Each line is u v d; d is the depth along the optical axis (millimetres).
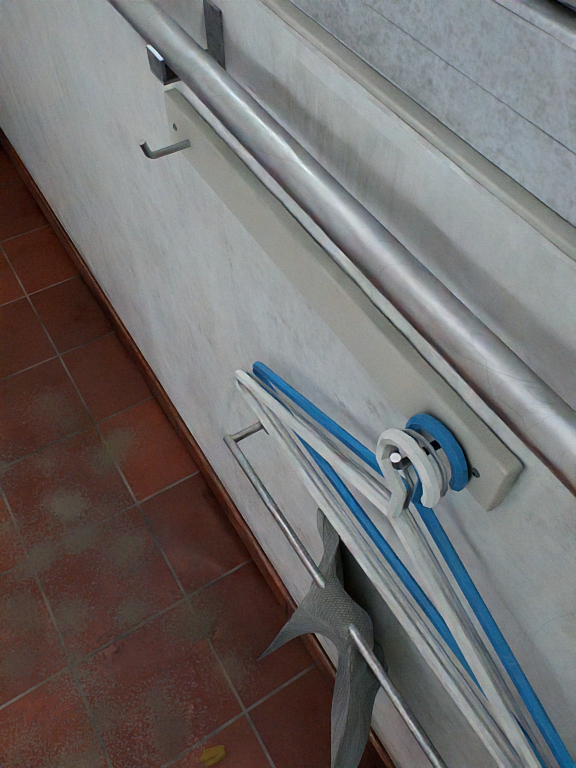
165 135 594
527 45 235
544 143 247
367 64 319
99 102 747
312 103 355
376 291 382
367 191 345
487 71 255
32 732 996
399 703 556
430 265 324
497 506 369
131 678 1038
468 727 577
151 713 1010
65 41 760
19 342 1424
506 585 401
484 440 335
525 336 286
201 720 1004
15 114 1396
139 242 886
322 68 332
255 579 1127
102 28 618
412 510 476
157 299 949
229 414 865
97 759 976
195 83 383
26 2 845
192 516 1193
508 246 271
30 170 1604
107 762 974
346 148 345
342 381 484
